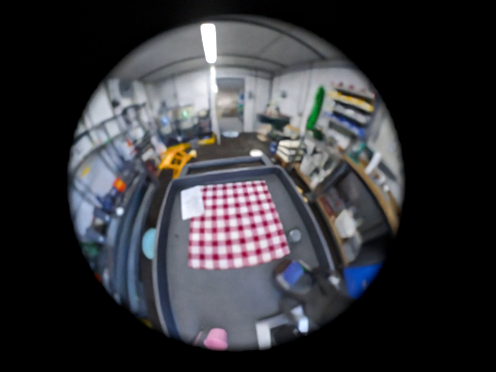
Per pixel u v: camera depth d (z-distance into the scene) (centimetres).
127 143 55.6
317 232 15.9
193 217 24.2
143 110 106.2
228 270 15.0
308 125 118.0
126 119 68.0
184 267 14.2
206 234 21.0
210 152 205.0
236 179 34.7
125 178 67.1
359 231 40.7
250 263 16.1
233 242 19.9
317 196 94.6
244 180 34.5
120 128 59.8
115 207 44.8
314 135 87.6
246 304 8.5
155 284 6.8
